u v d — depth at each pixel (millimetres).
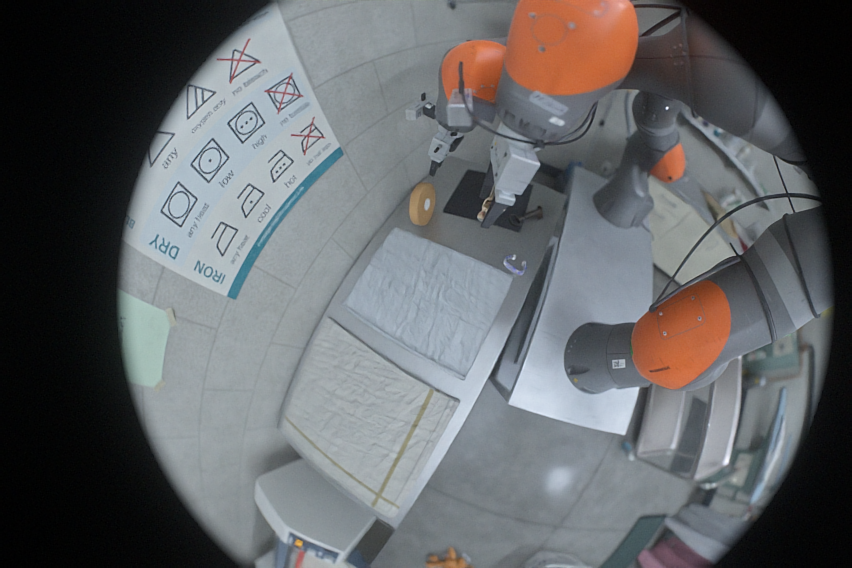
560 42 72
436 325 614
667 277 1616
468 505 1035
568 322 622
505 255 693
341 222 562
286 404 510
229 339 284
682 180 897
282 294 444
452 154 942
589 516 926
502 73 135
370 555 438
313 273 539
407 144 631
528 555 807
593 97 121
